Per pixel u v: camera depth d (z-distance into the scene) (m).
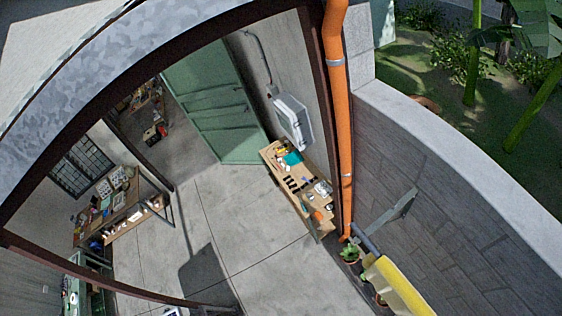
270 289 2.013
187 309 1.980
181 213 2.988
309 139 1.589
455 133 0.563
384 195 1.034
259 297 1.973
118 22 0.261
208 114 2.562
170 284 2.244
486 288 0.448
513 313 0.315
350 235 2.183
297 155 2.072
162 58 0.491
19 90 1.128
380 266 0.585
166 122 4.778
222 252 2.437
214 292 2.098
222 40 1.755
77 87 0.277
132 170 2.485
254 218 2.653
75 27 1.261
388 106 0.725
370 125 0.845
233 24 0.531
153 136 4.318
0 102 1.007
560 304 0.167
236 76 2.055
